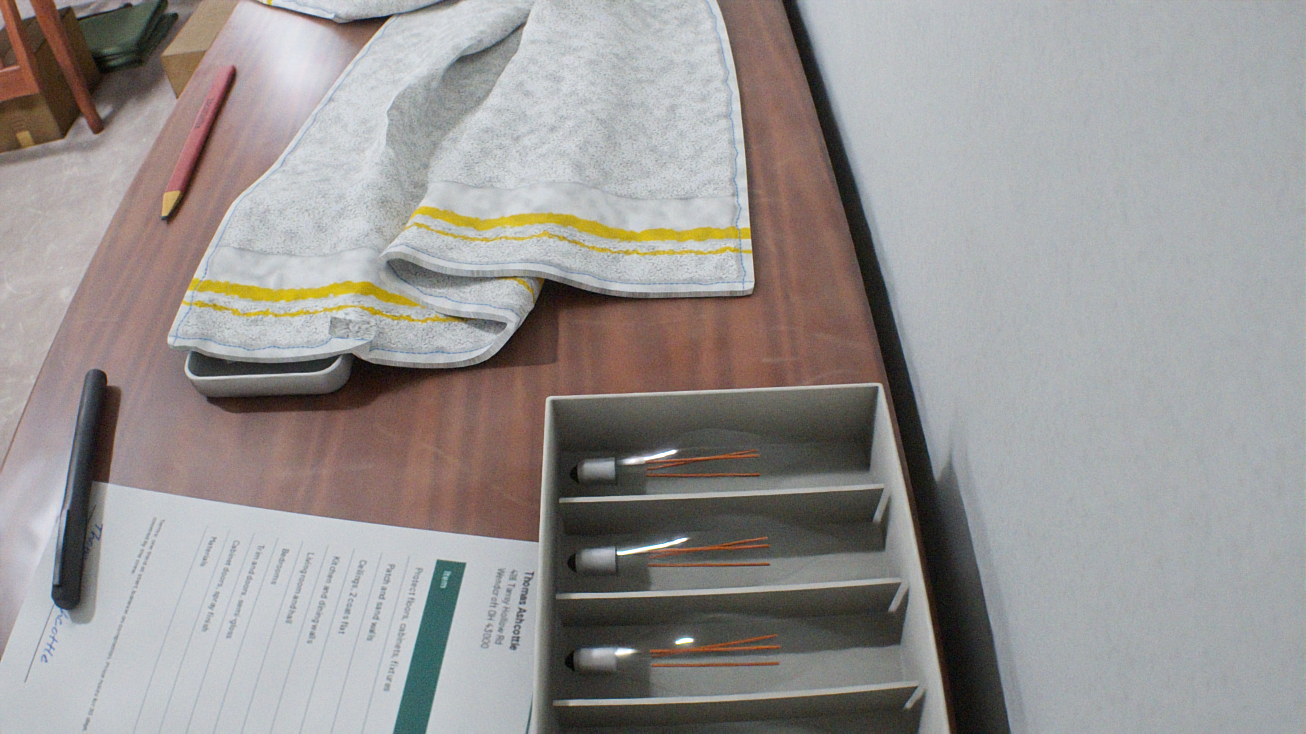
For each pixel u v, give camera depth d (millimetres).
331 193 487
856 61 500
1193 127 172
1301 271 137
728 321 437
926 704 287
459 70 591
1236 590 159
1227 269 164
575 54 564
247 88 612
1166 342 193
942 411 382
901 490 325
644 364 423
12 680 327
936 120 365
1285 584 141
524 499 380
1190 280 180
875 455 365
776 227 478
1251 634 151
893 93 428
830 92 580
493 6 619
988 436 324
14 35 1728
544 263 444
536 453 395
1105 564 226
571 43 574
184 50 2063
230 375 433
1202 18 161
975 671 334
